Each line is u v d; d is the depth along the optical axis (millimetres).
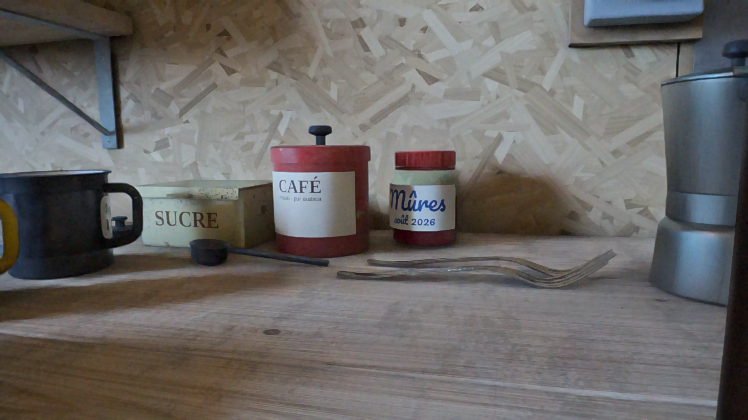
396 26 563
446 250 474
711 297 301
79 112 615
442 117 565
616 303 310
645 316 286
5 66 701
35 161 711
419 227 473
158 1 629
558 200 547
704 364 223
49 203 371
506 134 551
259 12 599
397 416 185
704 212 305
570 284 341
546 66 531
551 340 254
